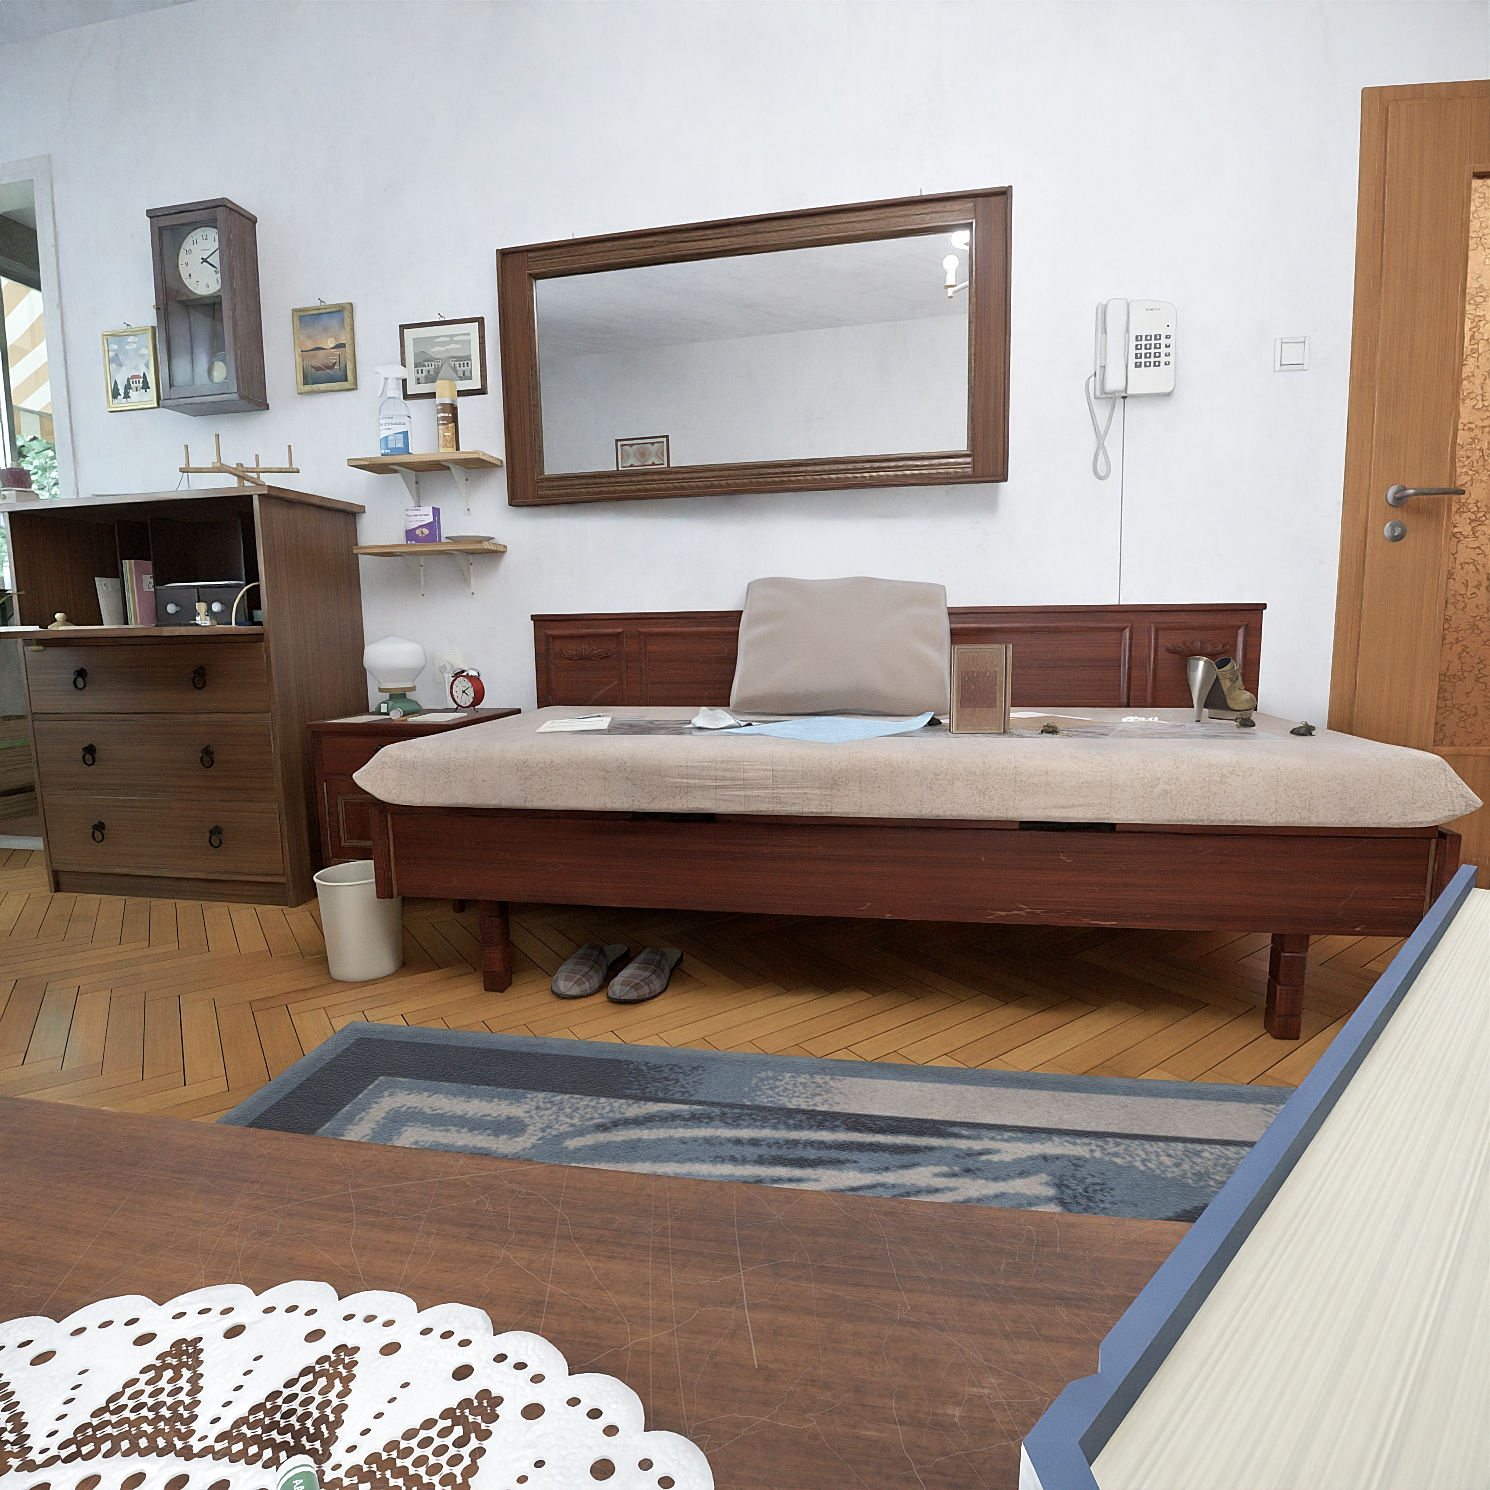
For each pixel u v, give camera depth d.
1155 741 1.517
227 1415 0.259
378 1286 0.317
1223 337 2.039
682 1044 1.483
